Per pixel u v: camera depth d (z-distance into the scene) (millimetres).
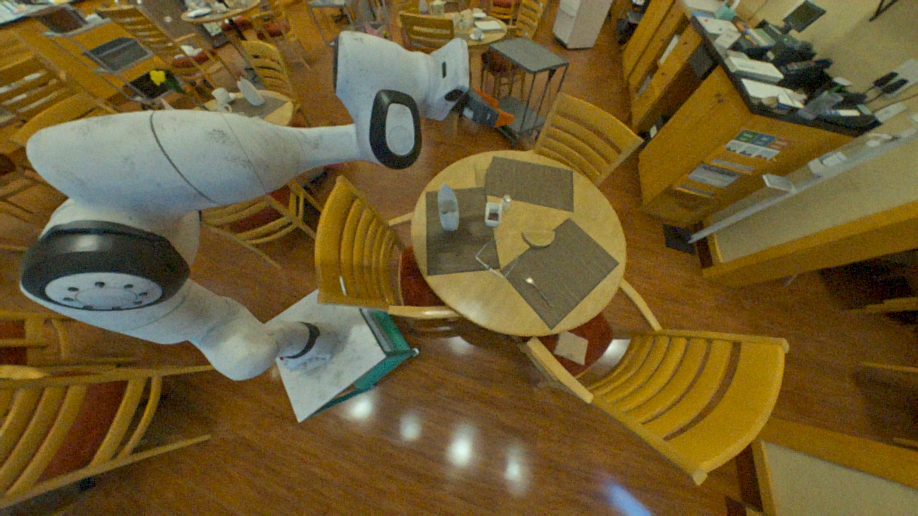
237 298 1465
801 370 1246
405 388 1236
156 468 1038
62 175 156
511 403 1202
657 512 976
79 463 722
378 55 242
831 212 960
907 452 723
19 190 1581
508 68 2026
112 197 177
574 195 950
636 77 2472
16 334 934
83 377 743
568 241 844
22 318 981
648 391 593
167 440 1094
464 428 1149
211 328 400
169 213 214
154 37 1973
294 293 1484
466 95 340
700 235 1550
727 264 1384
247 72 3027
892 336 1329
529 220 888
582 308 729
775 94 1028
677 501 992
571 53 3221
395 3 2071
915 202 734
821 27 1143
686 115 1468
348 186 704
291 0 4340
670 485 1021
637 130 2216
